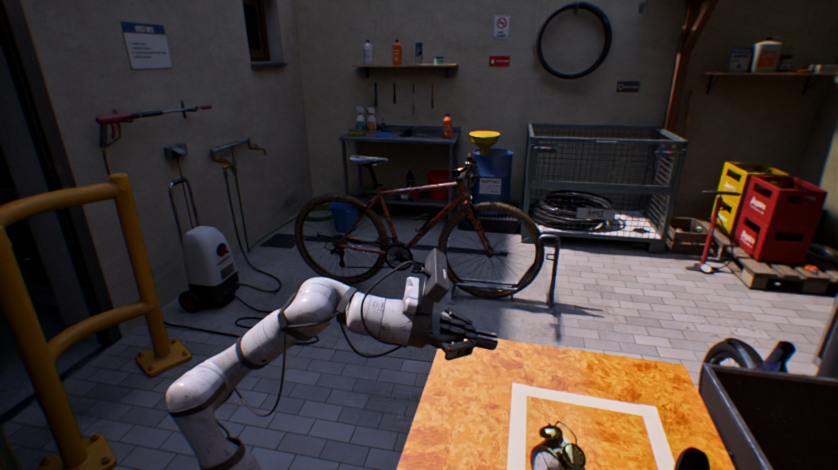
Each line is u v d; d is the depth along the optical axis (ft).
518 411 3.650
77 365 8.021
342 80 15.225
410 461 3.205
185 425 2.654
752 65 12.170
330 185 16.784
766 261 10.750
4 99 7.155
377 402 7.138
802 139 13.035
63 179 7.421
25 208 5.927
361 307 2.398
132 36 8.574
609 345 8.511
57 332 9.016
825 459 4.408
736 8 12.222
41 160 7.289
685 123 13.296
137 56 8.720
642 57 13.118
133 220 7.096
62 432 5.653
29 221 8.026
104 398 7.255
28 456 6.203
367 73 14.790
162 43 9.309
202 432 2.655
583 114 14.026
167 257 9.905
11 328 5.051
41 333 5.267
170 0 9.456
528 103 14.247
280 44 14.067
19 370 7.920
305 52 15.137
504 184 13.836
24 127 7.276
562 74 13.316
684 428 3.475
